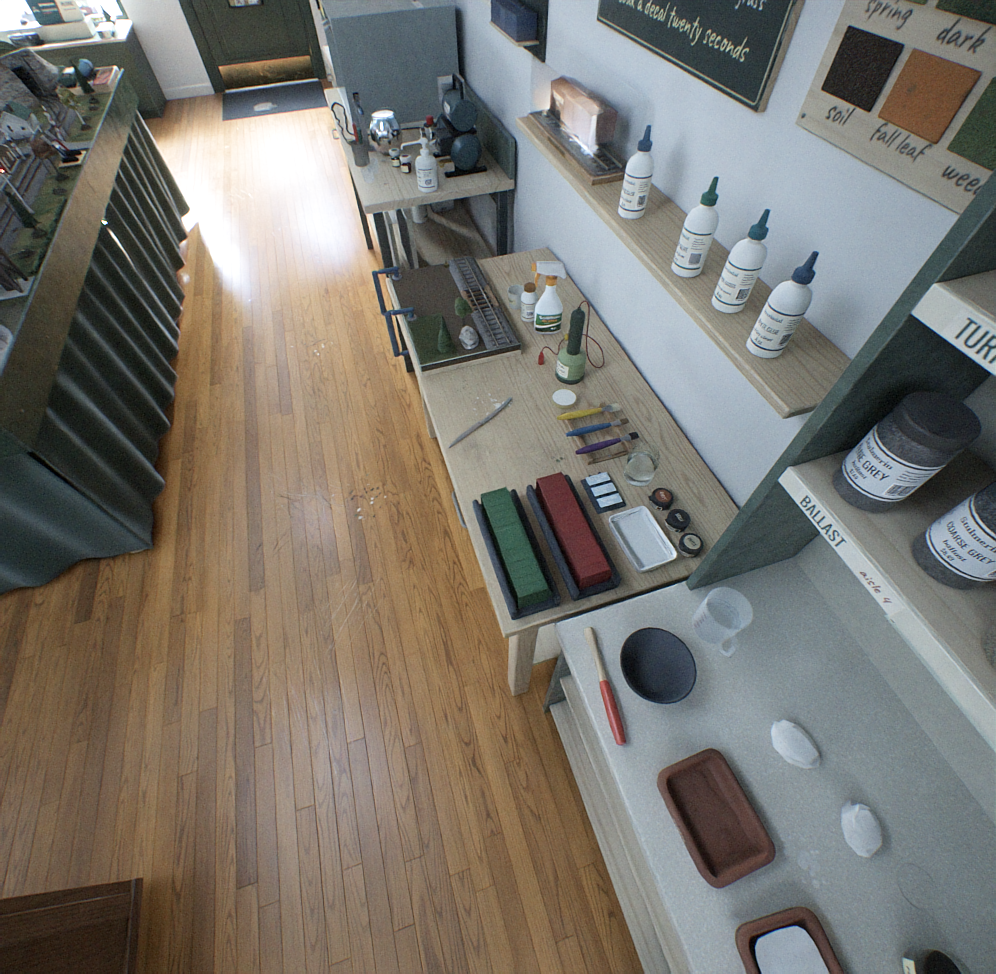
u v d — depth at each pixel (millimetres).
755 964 628
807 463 622
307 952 1290
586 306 1584
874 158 658
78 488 1622
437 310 1523
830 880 696
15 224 1890
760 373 762
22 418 1408
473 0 1911
